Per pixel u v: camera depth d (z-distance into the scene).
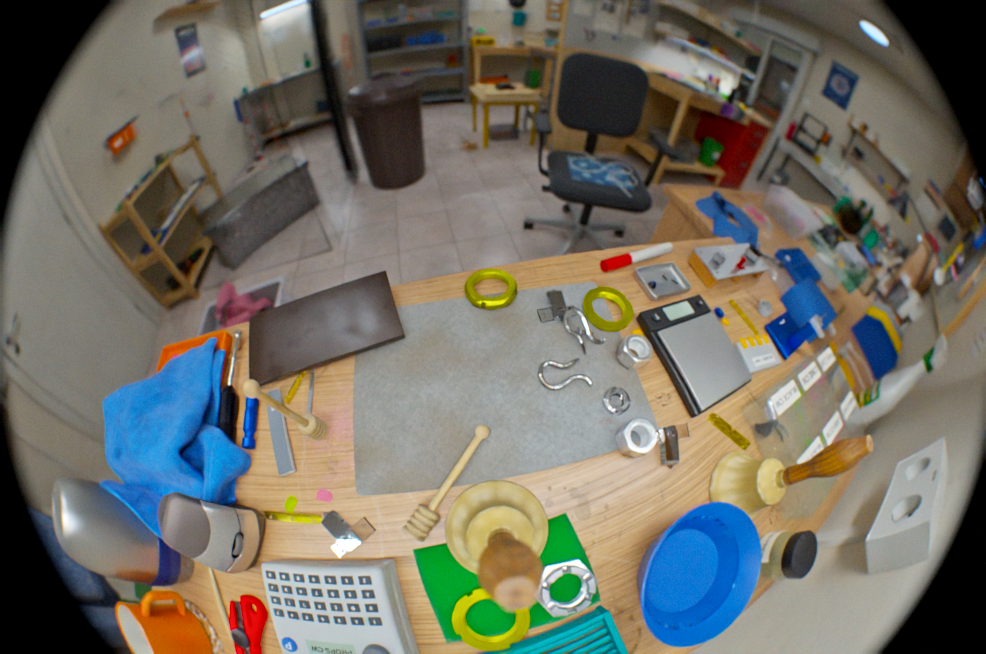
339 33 2.089
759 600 0.146
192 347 0.270
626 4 1.203
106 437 0.114
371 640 0.117
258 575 0.151
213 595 0.120
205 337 0.269
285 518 0.189
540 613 0.162
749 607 0.146
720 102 1.424
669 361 0.278
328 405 0.254
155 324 1.114
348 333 0.272
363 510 0.205
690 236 0.621
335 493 0.210
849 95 0.997
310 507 0.199
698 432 0.249
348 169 1.807
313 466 0.220
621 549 0.192
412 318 0.309
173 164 1.183
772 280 0.475
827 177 1.649
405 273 1.420
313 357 0.255
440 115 2.795
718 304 0.344
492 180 1.938
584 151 1.372
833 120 1.425
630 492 0.220
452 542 0.188
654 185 2.087
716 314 0.319
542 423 0.253
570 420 0.254
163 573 0.085
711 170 2.042
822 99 1.420
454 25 2.433
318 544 0.182
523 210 1.742
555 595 0.171
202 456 0.182
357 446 0.232
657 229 0.732
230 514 0.144
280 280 1.168
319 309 0.282
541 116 1.096
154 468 0.134
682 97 1.467
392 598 0.146
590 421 0.254
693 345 0.283
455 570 0.183
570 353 0.293
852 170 1.456
